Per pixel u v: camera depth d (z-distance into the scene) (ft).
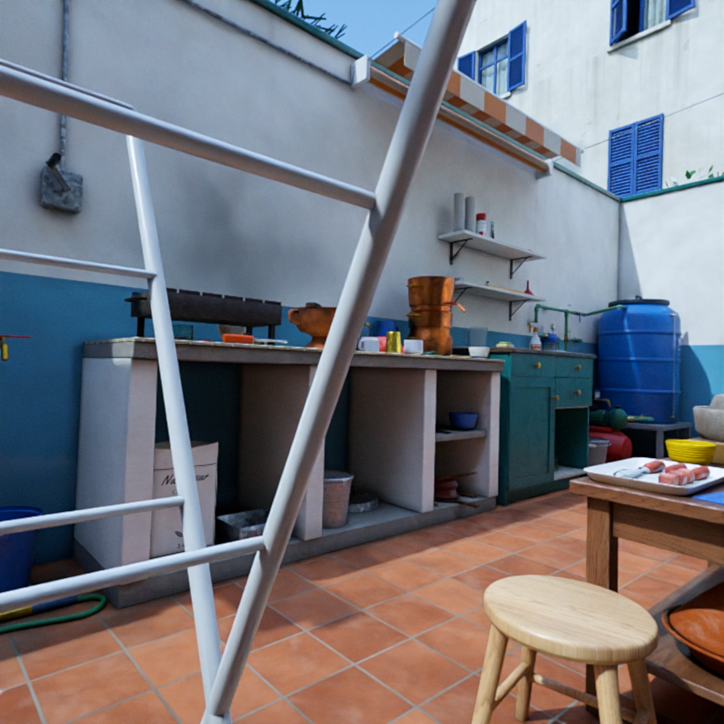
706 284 14.401
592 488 3.588
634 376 13.571
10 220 5.816
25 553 5.148
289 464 0.845
